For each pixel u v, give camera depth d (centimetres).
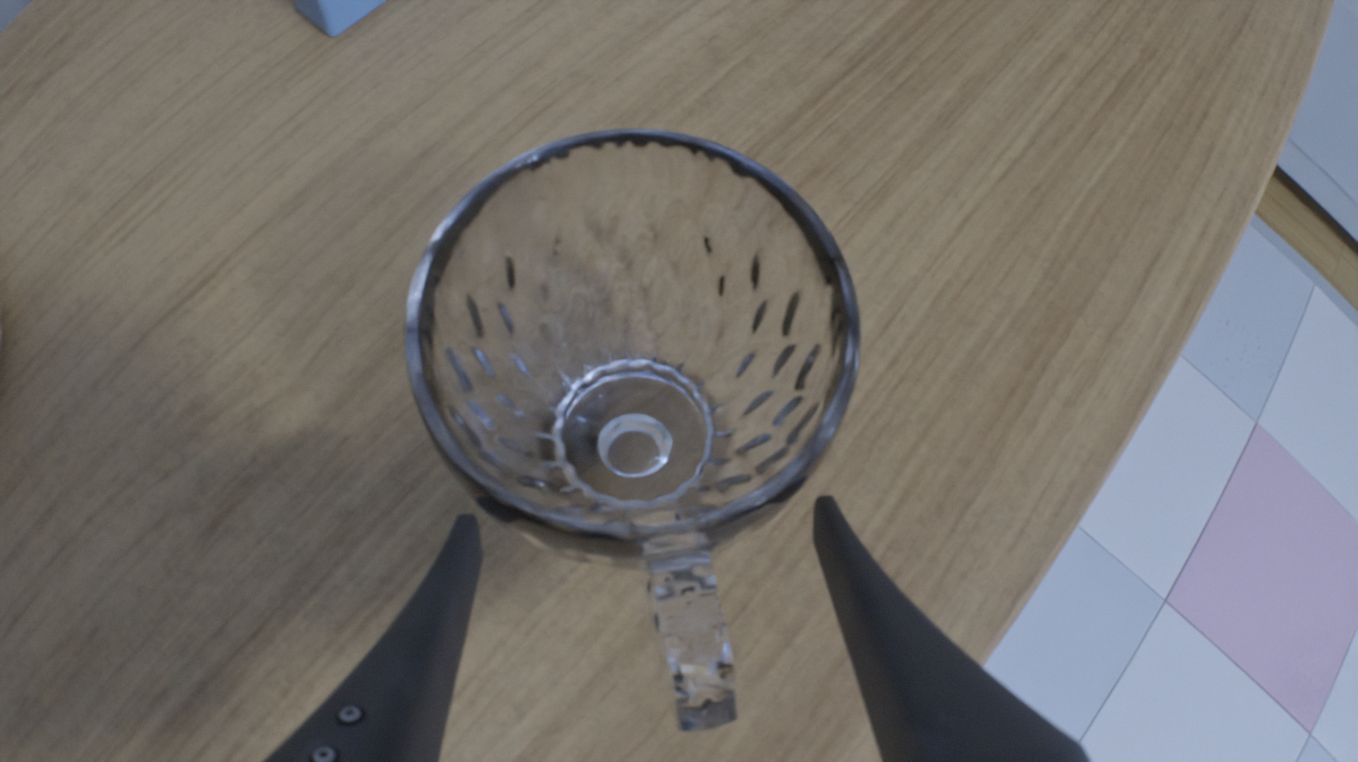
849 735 19.0
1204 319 112.5
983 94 26.3
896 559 20.6
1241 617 96.5
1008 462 21.7
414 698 10.5
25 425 20.2
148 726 17.7
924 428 21.9
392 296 22.4
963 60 26.8
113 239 22.6
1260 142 26.8
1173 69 27.7
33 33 25.8
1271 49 29.0
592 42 26.0
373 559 19.8
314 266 22.6
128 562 19.2
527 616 19.5
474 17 26.2
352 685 10.4
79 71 25.0
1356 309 116.9
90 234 22.6
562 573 20.0
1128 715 91.6
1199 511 101.7
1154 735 90.8
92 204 23.0
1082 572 97.9
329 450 20.7
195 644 18.6
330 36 25.7
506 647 19.2
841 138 25.2
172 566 19.3
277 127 24.3
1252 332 112.4
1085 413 22.3
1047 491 21.4
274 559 19.6
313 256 22.7
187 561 19.4
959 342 22.9
